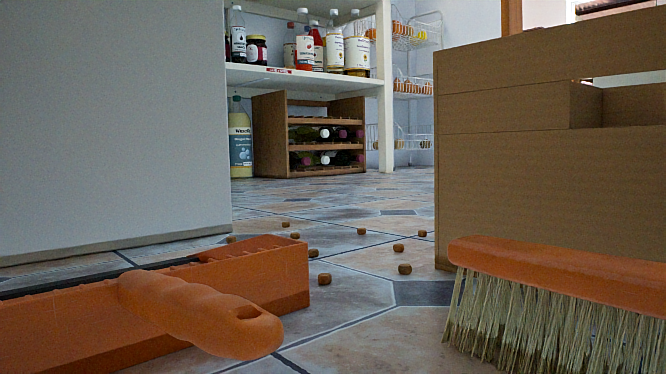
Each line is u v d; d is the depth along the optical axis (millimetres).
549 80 314
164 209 550
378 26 1861
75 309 211
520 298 253
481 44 354
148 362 236
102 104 497
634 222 279
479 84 358
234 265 274
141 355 235
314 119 1745
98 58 491
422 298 329
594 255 204
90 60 485
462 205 380
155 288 194
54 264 454
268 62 1902
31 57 448
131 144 520
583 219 304
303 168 1809
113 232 511
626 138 279
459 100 374
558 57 308
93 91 489
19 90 442
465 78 368
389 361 233
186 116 563
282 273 300
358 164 1957
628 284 173
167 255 486
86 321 215
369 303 322
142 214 533
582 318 194
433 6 2418
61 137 471
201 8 567
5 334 191
